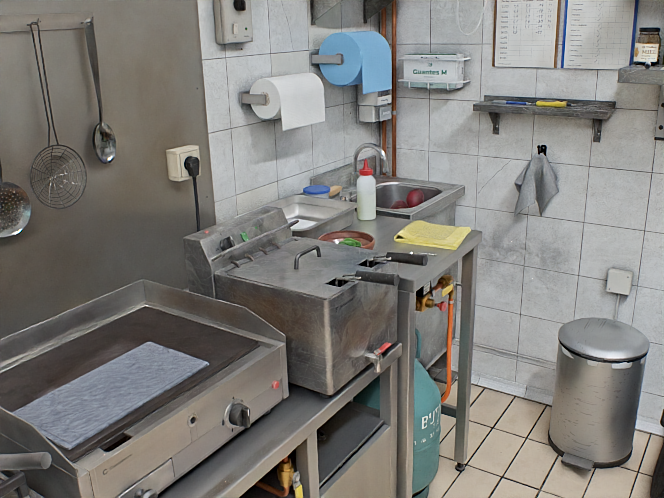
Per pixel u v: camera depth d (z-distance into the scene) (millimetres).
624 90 2106
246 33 1856
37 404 1117
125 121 1600
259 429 1306
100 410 1096
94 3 1471
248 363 1248
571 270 2382
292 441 1285
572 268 2378
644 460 2209
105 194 1585
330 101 2333
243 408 1200
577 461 2151
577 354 2095
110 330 1399
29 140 1394
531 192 2283
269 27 1996
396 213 2143
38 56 1379
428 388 1937
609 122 2161
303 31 2138
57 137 1450
